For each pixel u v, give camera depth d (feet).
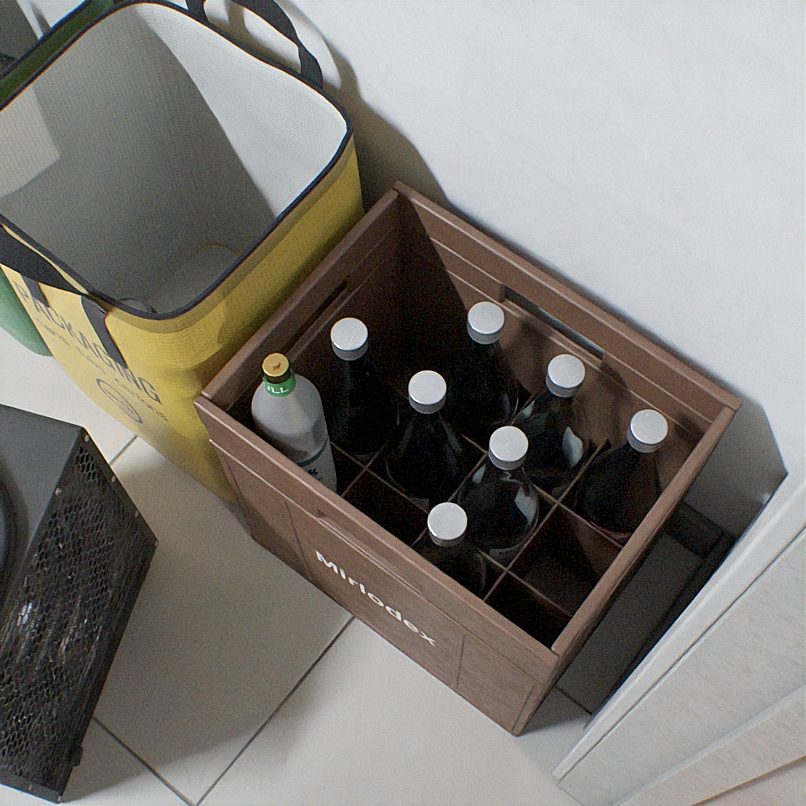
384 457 3.562
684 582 3.871
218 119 3.535
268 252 2.873
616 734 2.569
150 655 3.787
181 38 3.219
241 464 3.103
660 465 3.415
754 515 3.479
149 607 3.846
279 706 3.733
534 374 3.487
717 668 1.789
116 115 3.426
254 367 3.015
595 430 3.519
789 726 1.659
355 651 3.790
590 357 3.214
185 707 3.726
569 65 2.410
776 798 2.127
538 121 2.647
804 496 1.234
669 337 3.017
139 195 3.808
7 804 3.610
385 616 3.503
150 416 3.474
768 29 1.958
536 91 2.560
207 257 4.314
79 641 3.427
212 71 3.280
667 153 2.429
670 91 2.265
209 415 2.887
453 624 2.958
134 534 3.663
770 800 2.164
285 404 2.878
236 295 2.871
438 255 3.273
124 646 3.798
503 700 3.354
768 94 2.088
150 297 4.253
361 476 3.473
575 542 3.596
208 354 2.957
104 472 3.254
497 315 3.082
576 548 3.633
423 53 2.728
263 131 3.389
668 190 2.529
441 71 2.740
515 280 3.099
